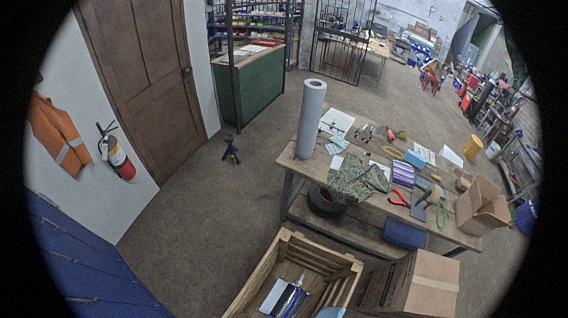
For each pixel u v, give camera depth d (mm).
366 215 1596
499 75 5759
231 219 1731
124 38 838
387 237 1408
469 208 735
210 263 1433
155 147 1636
